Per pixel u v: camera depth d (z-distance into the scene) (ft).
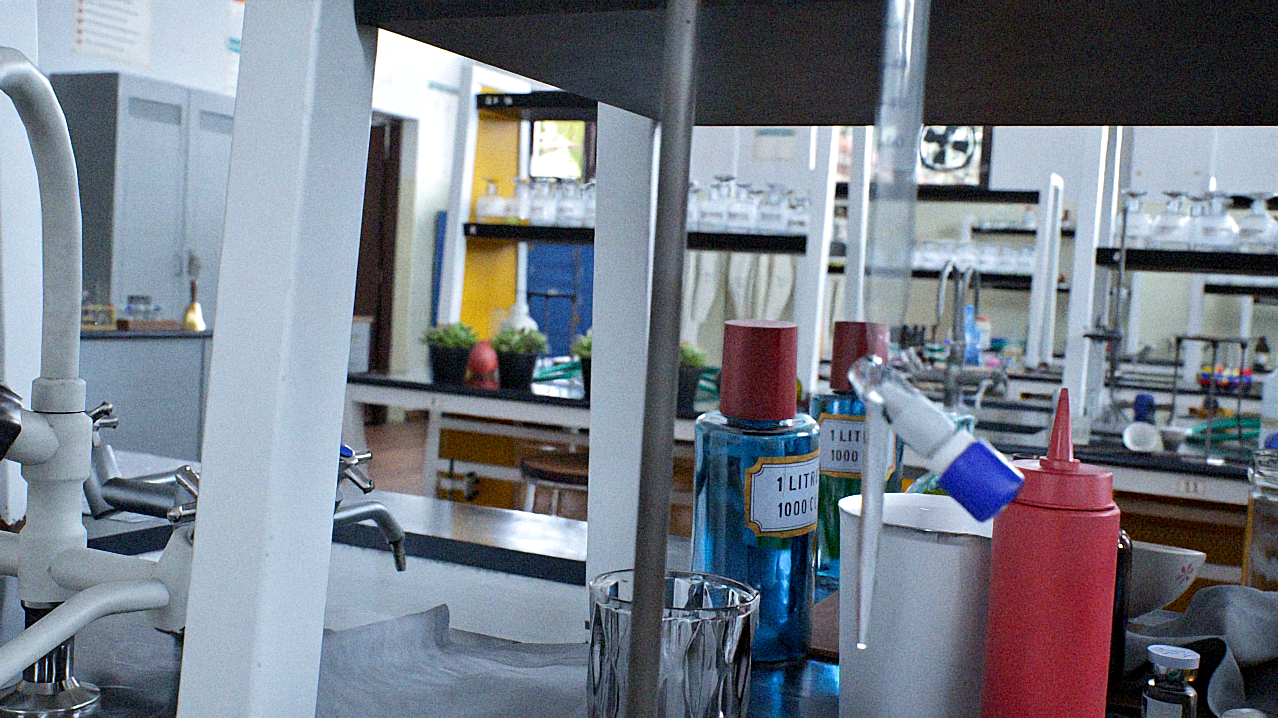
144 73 22.026
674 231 1.270
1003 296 25.641
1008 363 9.096
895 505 2.343
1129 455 7.251
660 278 1.273
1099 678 1.826
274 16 1.645
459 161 10.828
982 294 25.821
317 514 1.687
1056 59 1.647
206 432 1.658
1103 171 9.430
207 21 23.221
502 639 2.818
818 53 1.703
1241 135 23.710
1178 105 1.948
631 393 2.578
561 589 3.687
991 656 1.874
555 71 1.979
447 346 9.918
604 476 2.623
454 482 10.377
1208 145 23.775
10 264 3.389
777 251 9.817
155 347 13.817
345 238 1.696
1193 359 15.703
